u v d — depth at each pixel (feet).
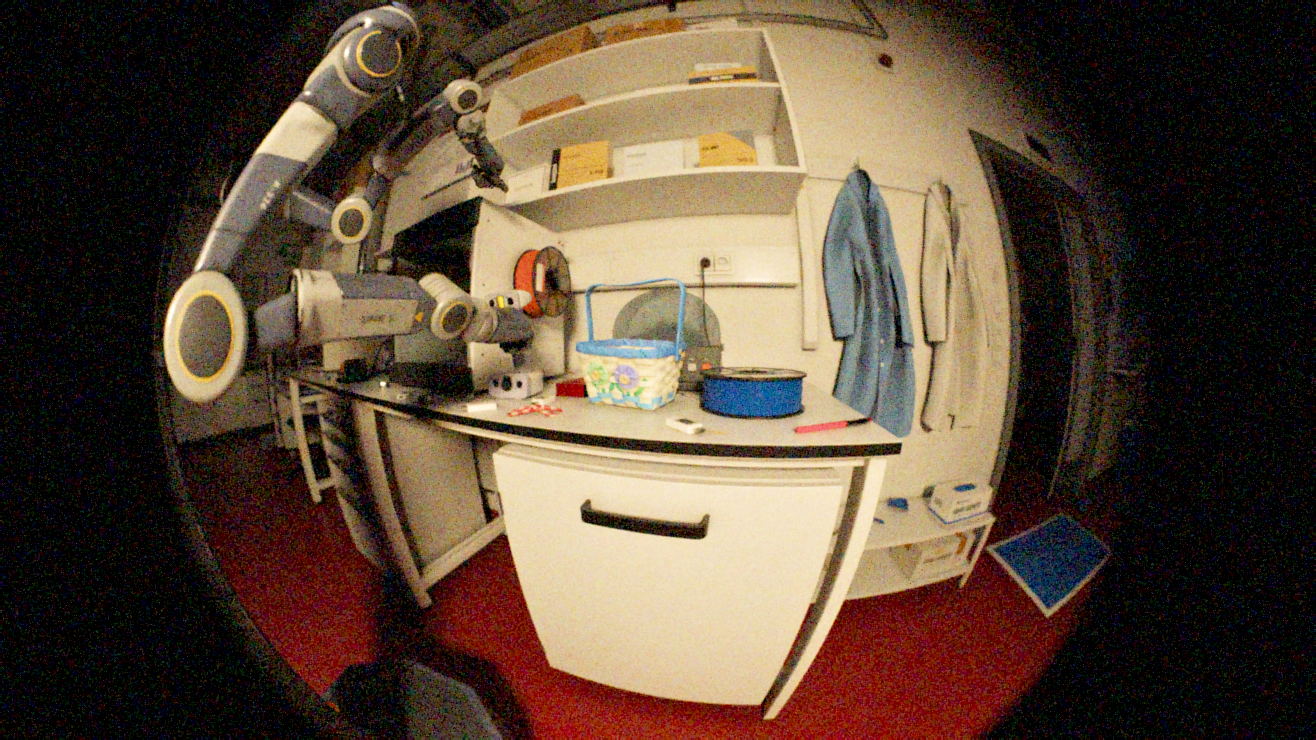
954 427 2.845
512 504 1.732
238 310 0.232
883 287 2.951
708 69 2.584
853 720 1.018
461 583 3.159
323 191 6.300
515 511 1.732
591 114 2.923
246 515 1.722
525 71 3.044
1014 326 2.450
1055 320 5.289
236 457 3.035
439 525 3.321
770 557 1.358
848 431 1.247
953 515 2.219
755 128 3.122
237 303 0.226
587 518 1.449
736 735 1.251
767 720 1.362
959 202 2.568
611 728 1.400
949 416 2.948
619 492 1.532
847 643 2.082
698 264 3.425
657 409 1.855
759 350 3.603
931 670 1.118
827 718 1.169
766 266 3.275
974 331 2.547
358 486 2.620
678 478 1.502
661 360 1.714
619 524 1.406
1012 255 2.334
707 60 2.879
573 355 4.201
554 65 2.855
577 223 3.861
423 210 4.940
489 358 2.278
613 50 2.695
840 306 3.109
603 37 3.595
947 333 2.591
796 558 1.323
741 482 1.421
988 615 1.277
